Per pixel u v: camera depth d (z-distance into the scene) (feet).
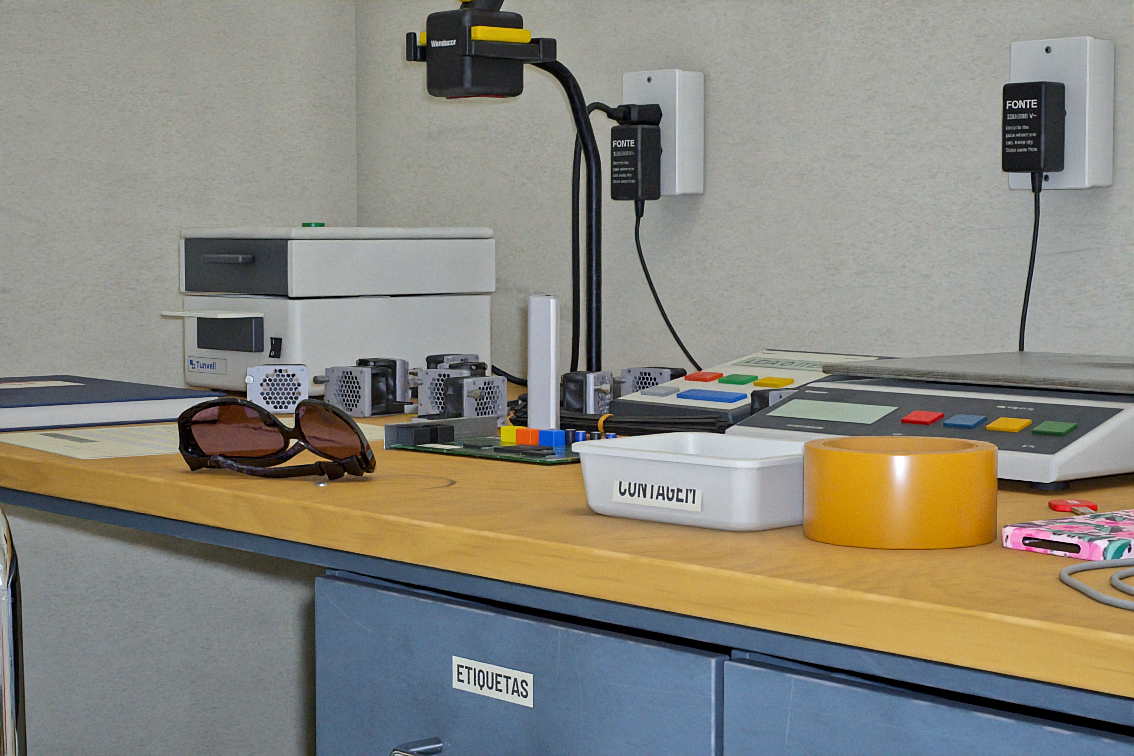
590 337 6.640
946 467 3.633
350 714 4.365
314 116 8.165
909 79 6.274
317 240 6.739
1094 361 5.260
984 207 6.095
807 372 5.781
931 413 4.756
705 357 6.943
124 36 7.634
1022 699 3.164
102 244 7.618
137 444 5.401
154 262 7.755
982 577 3.347
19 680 4.670
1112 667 2.888
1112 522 3.704
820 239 6.556
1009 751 3.144
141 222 7.713
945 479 3.634
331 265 6.775
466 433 5.469
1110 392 4.622
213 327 6.964
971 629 3.061
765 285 6.734
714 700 3.596
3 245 7.376
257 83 7.996
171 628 7.873
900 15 6.289
